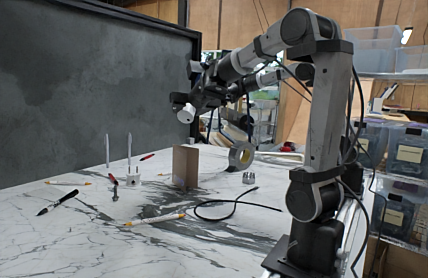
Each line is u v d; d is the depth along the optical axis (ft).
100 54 3.429
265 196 2.884
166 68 4.473
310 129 1.456
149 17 3.836
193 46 4.926
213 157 4.330
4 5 2.538
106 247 1.870
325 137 1.401
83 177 3.186
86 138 3.451
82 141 3.410
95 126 3.534
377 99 16.999
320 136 1.416
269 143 20.249
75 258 1.728
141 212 2.404
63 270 1.609
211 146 5.101
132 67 3.888
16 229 2.017
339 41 1.297
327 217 1.531
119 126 3.857
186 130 5.184
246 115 13.938
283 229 2.229
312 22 1.319
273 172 3.711
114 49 3.591
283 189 3.108
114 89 3.691
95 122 3.525
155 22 3.985
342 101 1.407
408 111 21.569
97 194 2.734
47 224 2.111
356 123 5.332
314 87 1.415
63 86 3.094
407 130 4.767
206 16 32.100
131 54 3.838
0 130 2.626
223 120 32.391
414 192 5.198
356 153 2.646
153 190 2.902
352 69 1.518
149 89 4.228
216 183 3.191
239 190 3.012
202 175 3.448
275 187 3.158
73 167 3.359
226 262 1.779
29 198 2.547
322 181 1.433
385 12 22.810
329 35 1.448
